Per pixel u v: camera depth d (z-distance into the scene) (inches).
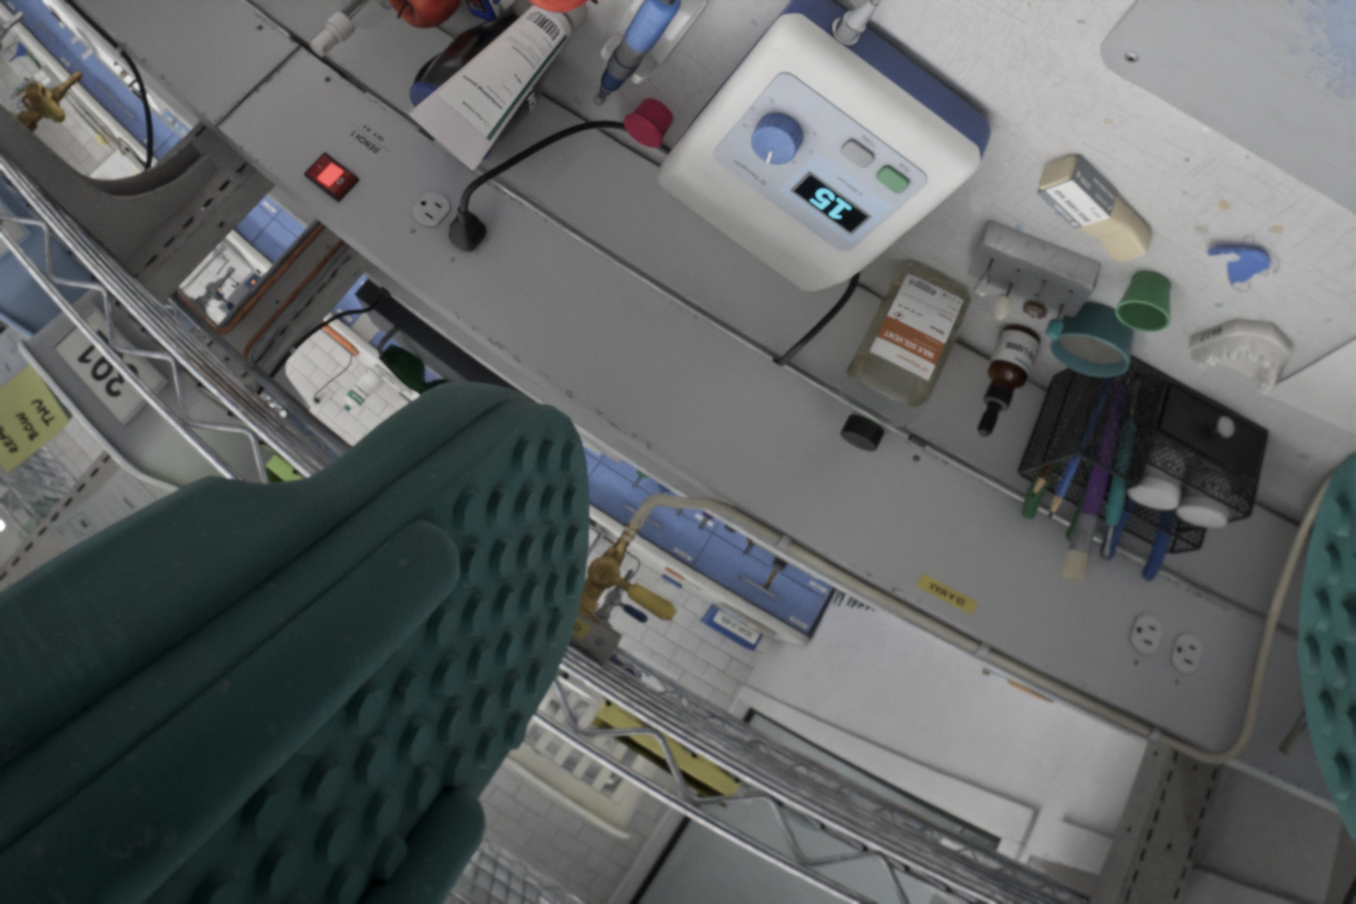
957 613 22.04
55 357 15.49
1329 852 21.92
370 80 32.54
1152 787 28.79
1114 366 22.74
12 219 16.62
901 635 78.85
